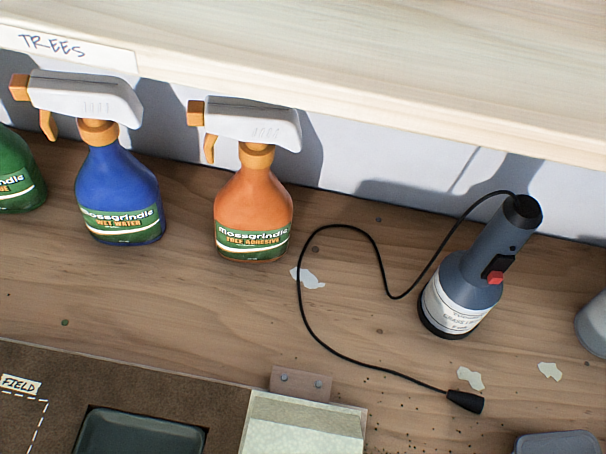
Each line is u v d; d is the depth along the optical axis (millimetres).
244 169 528
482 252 519
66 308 598
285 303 630
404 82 255
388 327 629
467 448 572
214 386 538
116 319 598
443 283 576
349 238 682
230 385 540
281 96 259
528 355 631
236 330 607
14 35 253
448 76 260
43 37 251
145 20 256
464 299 565
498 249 502
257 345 602
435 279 591
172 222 665
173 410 523
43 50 258
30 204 637
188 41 253
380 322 631
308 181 709
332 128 623
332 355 605
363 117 261
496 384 610
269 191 551
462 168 644
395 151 638
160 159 709
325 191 713
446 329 615
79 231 645
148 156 709
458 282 565
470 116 251
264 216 572
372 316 634
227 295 627
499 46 275
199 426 524
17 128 714
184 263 640
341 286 648
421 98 251
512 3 294
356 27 270
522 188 655
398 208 712
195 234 661
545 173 628
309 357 601
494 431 584
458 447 572
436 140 613
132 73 262
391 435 570
